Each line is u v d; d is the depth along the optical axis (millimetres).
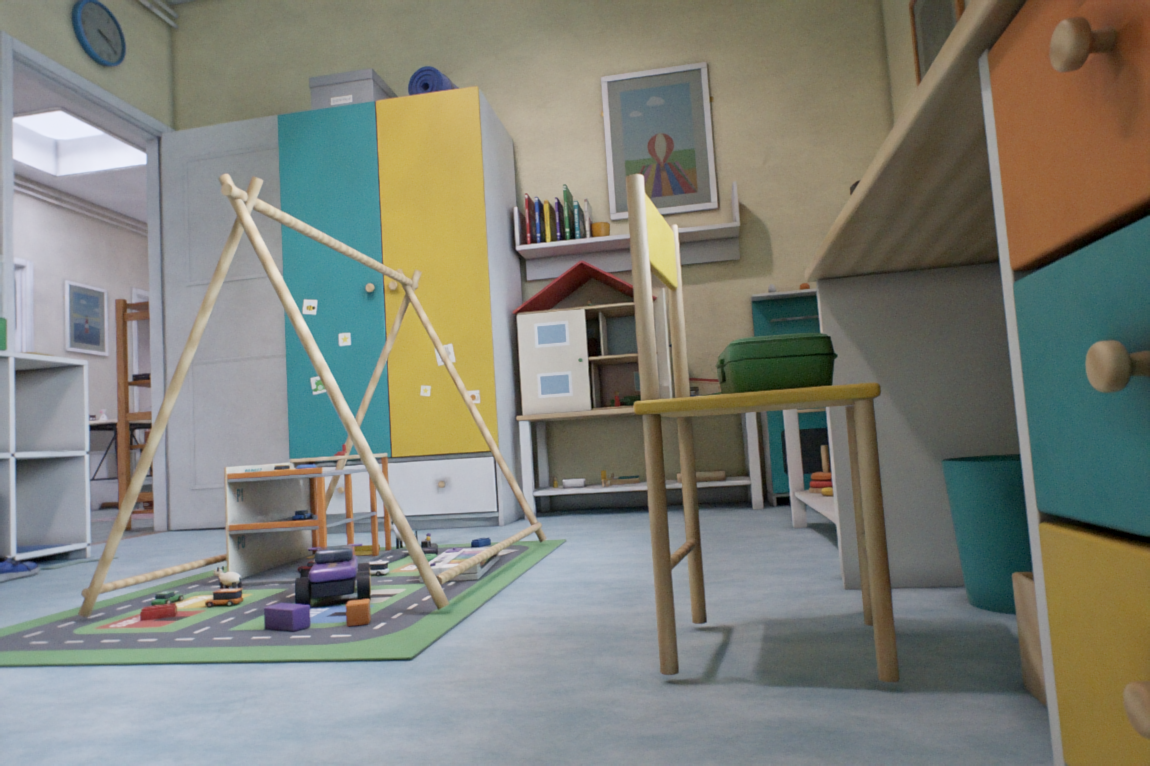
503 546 1881
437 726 856
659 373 3145
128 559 2671
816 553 1867
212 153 3817
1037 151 513
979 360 1417
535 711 884
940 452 1418
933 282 1439
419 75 3263
